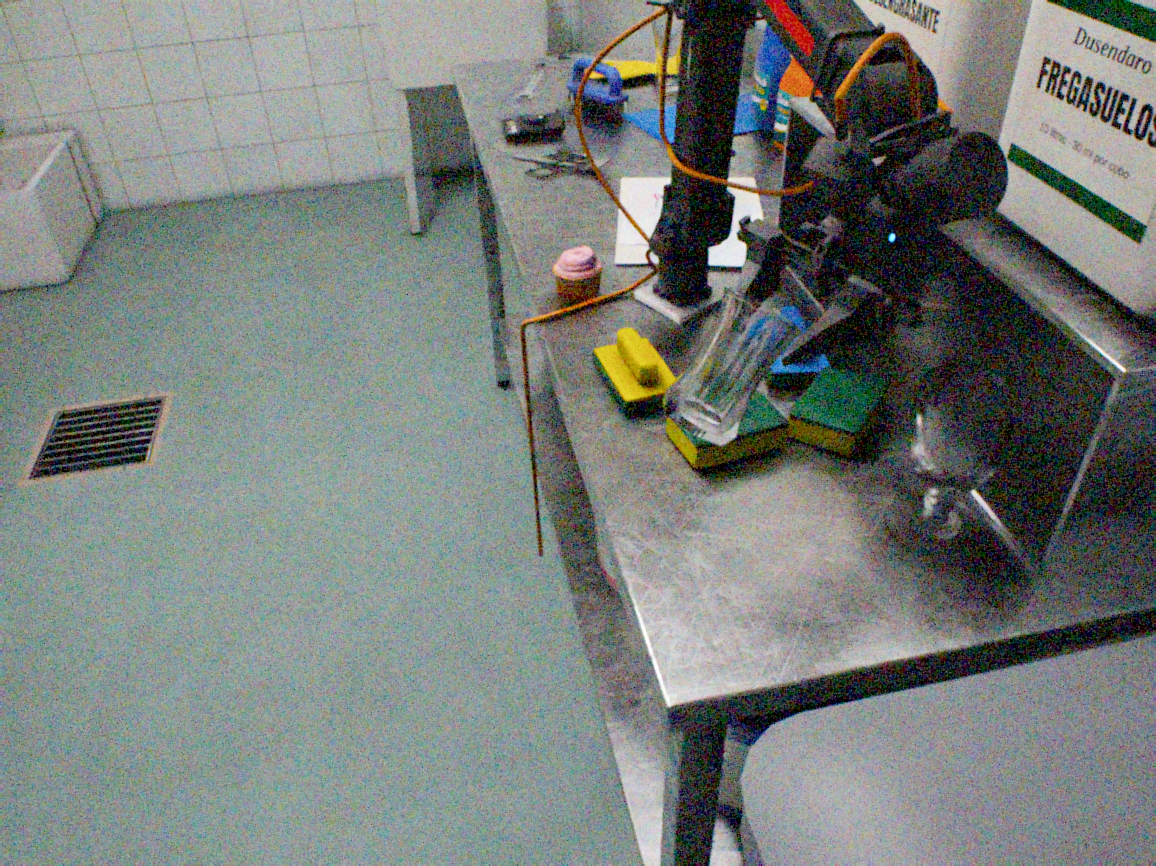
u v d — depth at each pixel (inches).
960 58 32.15
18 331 110.52
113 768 62.14
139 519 82.47
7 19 119.94
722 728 28.60
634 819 48.94
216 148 136.11
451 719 64.60
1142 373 24.43
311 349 104.59
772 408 35.06
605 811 58.64
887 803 20.34
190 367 102.50
